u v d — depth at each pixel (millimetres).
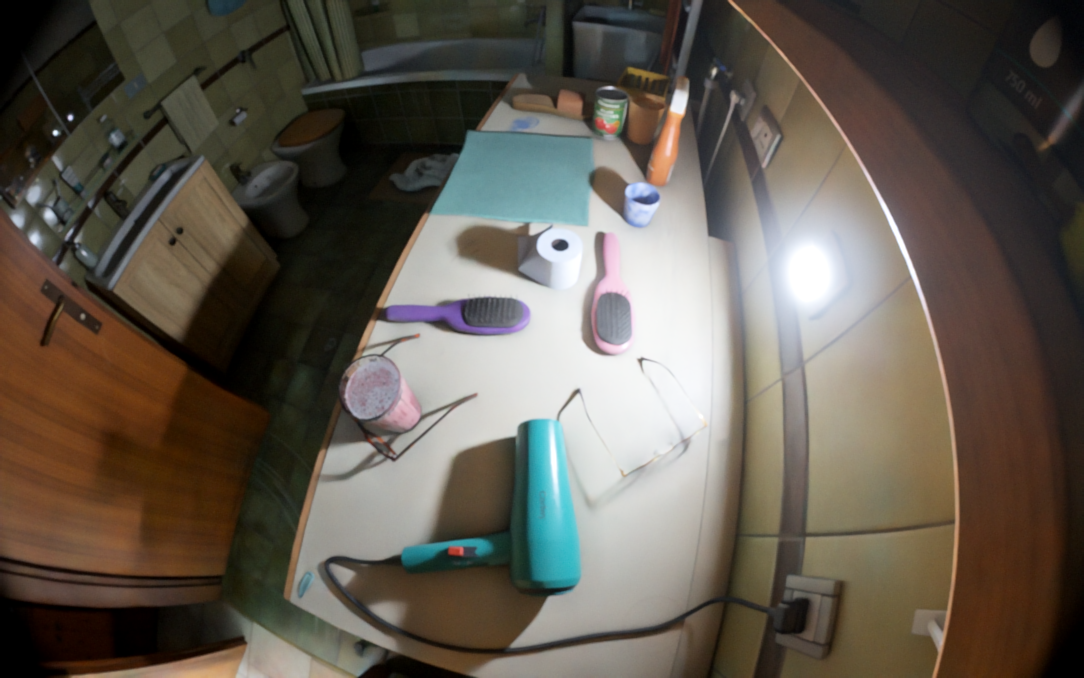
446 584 393
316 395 1415
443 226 652
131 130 709
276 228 1757
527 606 384
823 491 281
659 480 460
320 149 1734
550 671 342
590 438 486
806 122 384
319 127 1645
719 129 801
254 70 1326
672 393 515
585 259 620
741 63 629
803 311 390
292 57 1555
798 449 346
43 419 297
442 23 1880
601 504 446
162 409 762
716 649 349
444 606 379
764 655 256
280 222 1716
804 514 300
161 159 985
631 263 619
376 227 1850
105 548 438
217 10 813
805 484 315
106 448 522
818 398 330
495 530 428
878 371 242
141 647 571
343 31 1394
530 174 717
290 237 1825
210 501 974
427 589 388
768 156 500
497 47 1979
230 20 969
